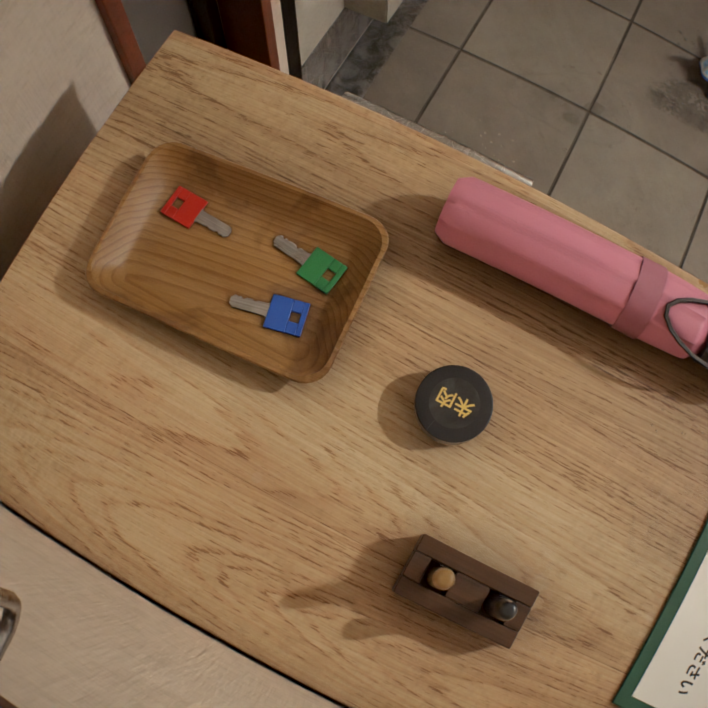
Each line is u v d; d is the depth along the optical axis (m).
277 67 1.095
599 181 1.603
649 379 0.544
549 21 1.687
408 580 0.490
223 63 0.592
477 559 0.519
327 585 0.514
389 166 0.574
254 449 0.532
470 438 0.517
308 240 0.558
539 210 0.521
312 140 0.578
